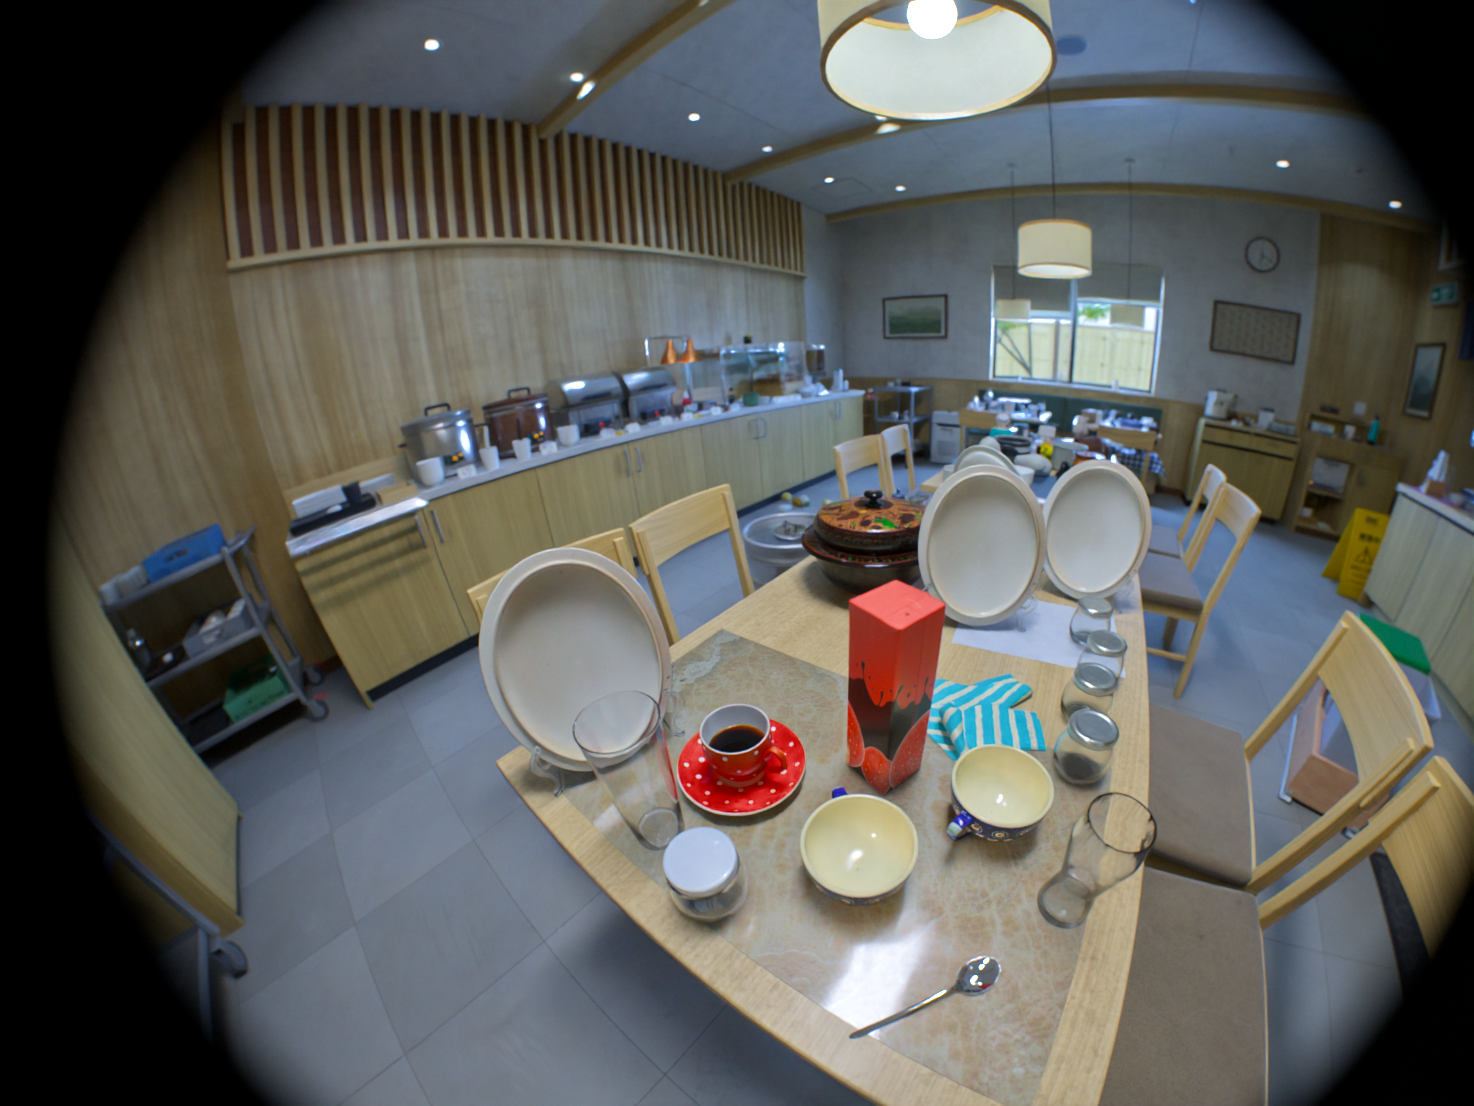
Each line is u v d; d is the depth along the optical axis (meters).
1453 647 0.934
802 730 0.584
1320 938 0.552
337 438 1.688
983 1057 0.230
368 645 1.551
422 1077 0.499
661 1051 0.651
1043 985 0.271
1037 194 3.201
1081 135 2.125
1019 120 2.105
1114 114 1.765
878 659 0.413
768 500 3.861
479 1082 0.526
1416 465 1.883
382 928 0.787
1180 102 1.355
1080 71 1.446
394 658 1.659
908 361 5.036
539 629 0.475
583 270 2.561
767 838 0.439
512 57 1.242
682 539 1.327
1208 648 1.672
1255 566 2.348
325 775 1.228
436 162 1.577
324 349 1.509
